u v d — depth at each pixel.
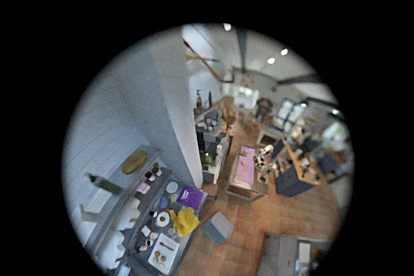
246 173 1.358
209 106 1.388
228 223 0.956
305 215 1.277
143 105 0.331
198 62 0.714
